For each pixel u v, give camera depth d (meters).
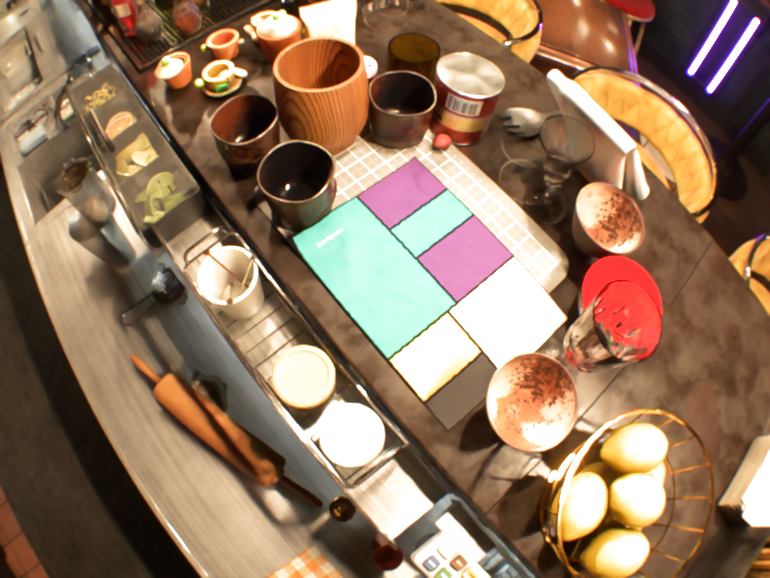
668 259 0.588
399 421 0.512
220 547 0.699
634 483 0.375
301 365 0.538
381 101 0.628
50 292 0.862
